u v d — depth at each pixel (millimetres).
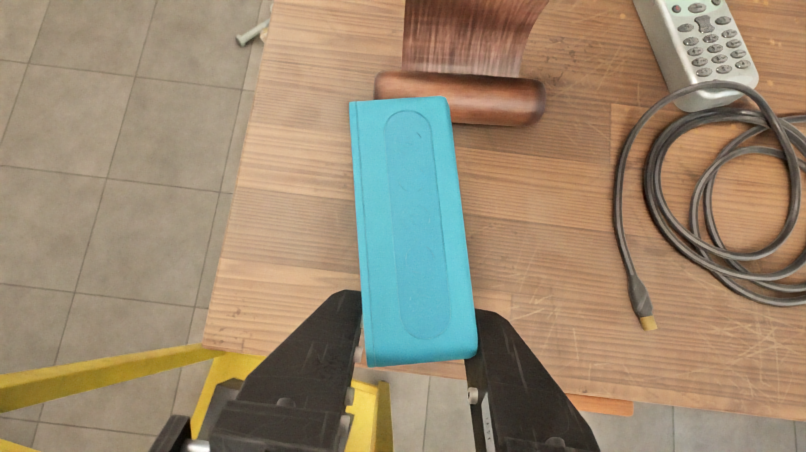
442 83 259
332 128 283
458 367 253
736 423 1123
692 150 288
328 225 269
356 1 305
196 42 1317
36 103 1258
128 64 1294
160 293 1151
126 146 1238
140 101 1269
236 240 265
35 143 1231
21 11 1322
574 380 253
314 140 281
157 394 1096
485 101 259
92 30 1315
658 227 275
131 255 1171
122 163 1226
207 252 1179
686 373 256
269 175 275
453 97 258
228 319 255
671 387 254
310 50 295
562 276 267
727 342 261
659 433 1112
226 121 1264
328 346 158
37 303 1136
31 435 1067
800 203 276
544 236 272
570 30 305
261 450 115
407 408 1107
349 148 281
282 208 271
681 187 282
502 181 279
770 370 258
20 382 423
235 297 258
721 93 272
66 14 1324
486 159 282
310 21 300
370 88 290
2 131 1236
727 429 1120
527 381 157
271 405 125
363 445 948
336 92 289
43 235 1175
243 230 267
